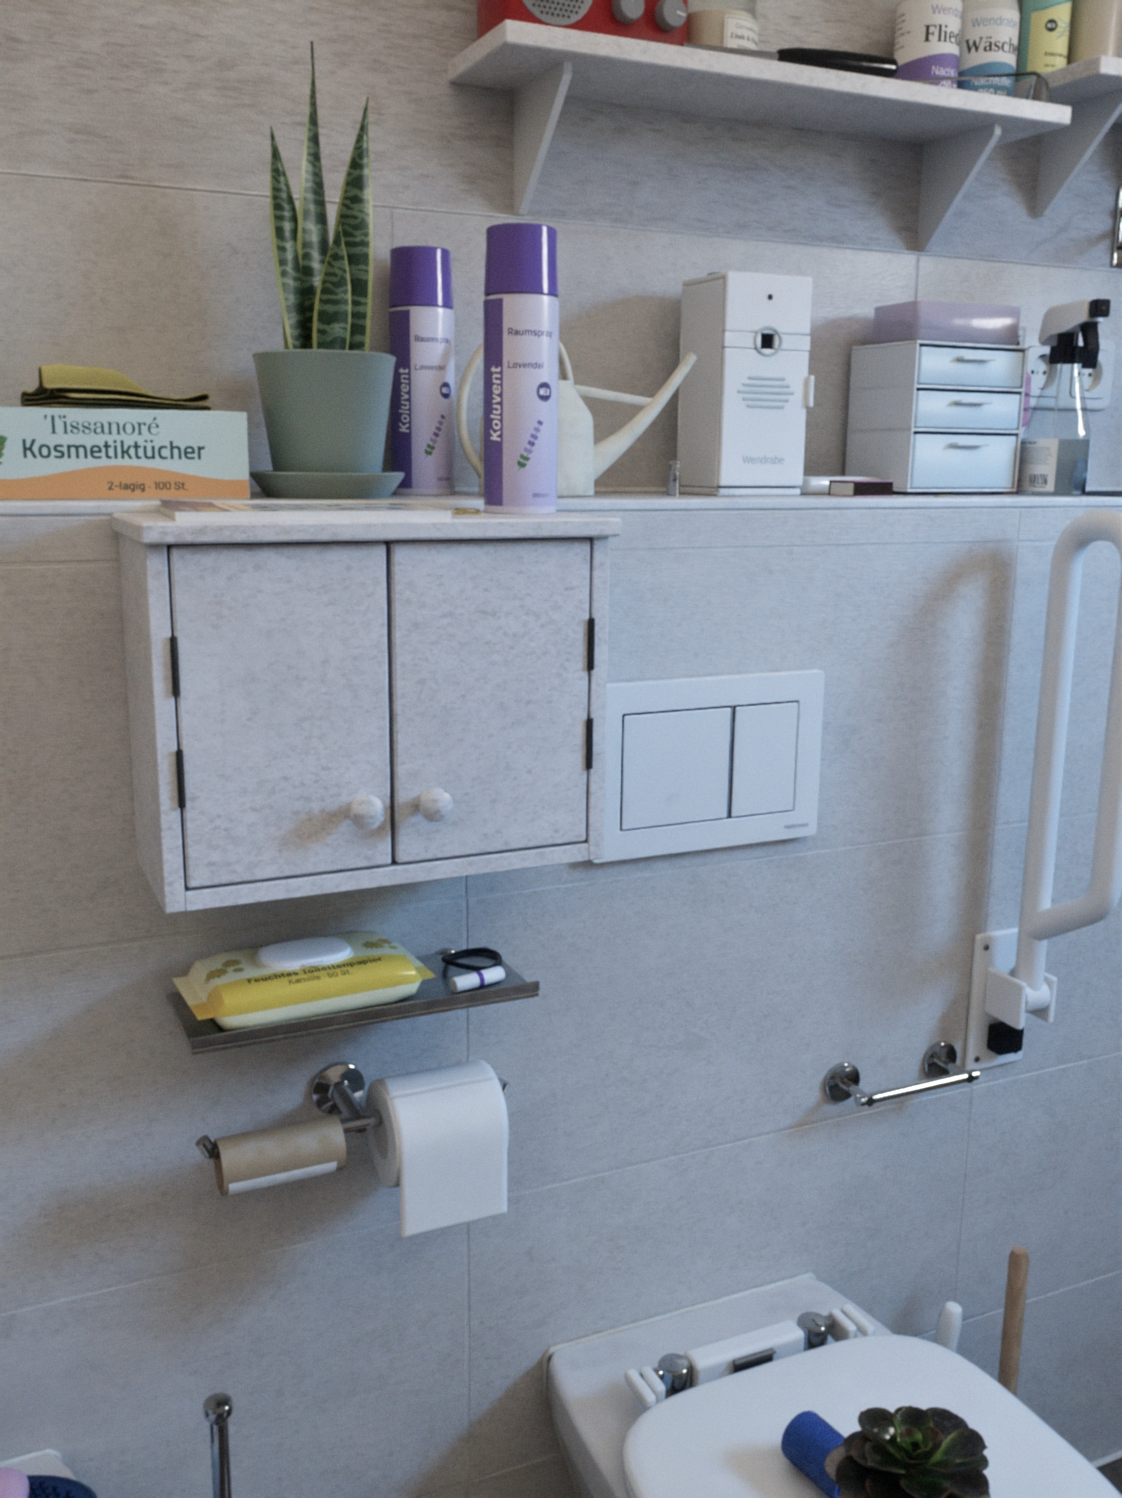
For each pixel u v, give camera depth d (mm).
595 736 1057
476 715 1010
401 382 1208
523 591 1006
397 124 1225
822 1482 1079
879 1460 987
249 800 950
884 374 1408
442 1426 1297
